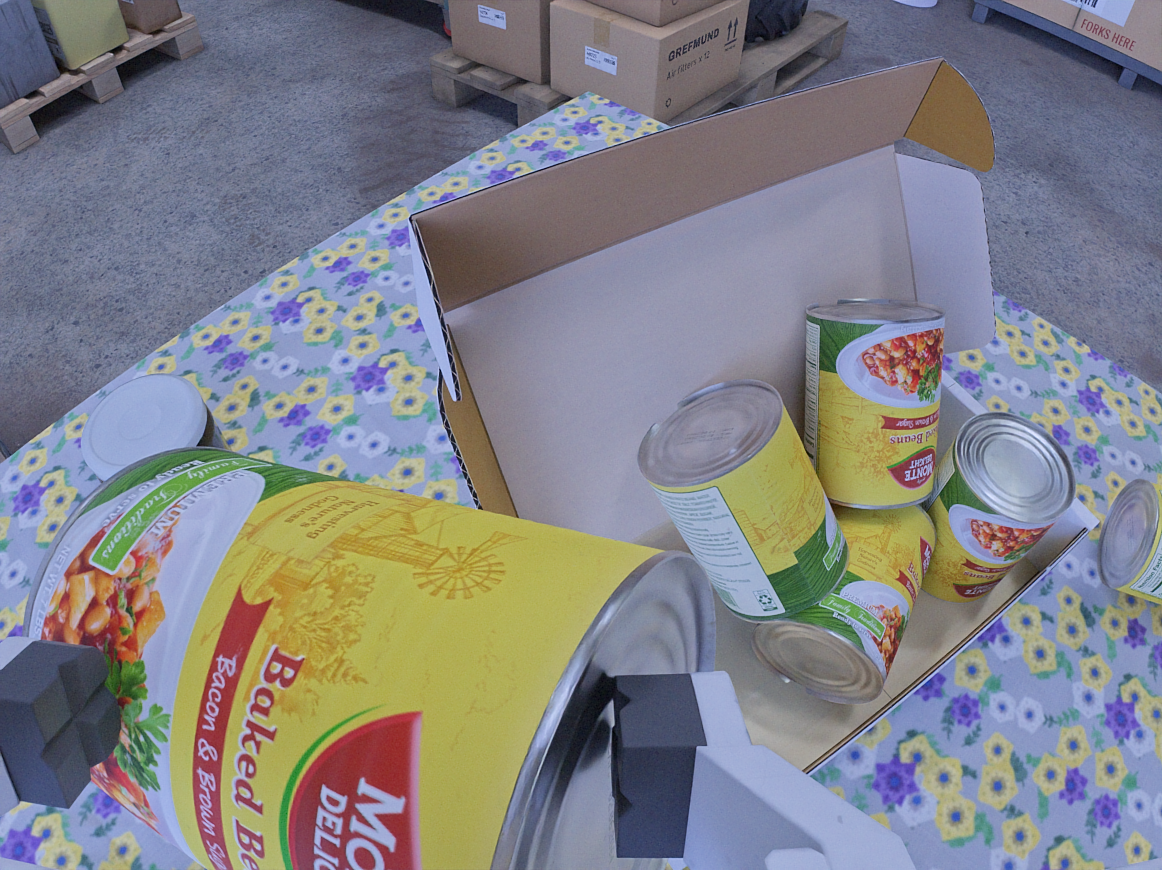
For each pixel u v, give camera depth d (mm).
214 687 94
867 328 366
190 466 133
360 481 504
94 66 2196
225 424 532
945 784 384
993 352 586
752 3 2037
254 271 1719
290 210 1863
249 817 88
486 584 95
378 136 2073
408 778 79
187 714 94
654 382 386
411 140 2057
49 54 2081
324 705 87
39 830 355
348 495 121
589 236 341
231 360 571
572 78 1888
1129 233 1909
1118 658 424
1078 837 359
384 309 604
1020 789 379
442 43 2450
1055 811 369
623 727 84
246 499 119
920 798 380
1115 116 2375
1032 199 1973
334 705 86
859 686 385
